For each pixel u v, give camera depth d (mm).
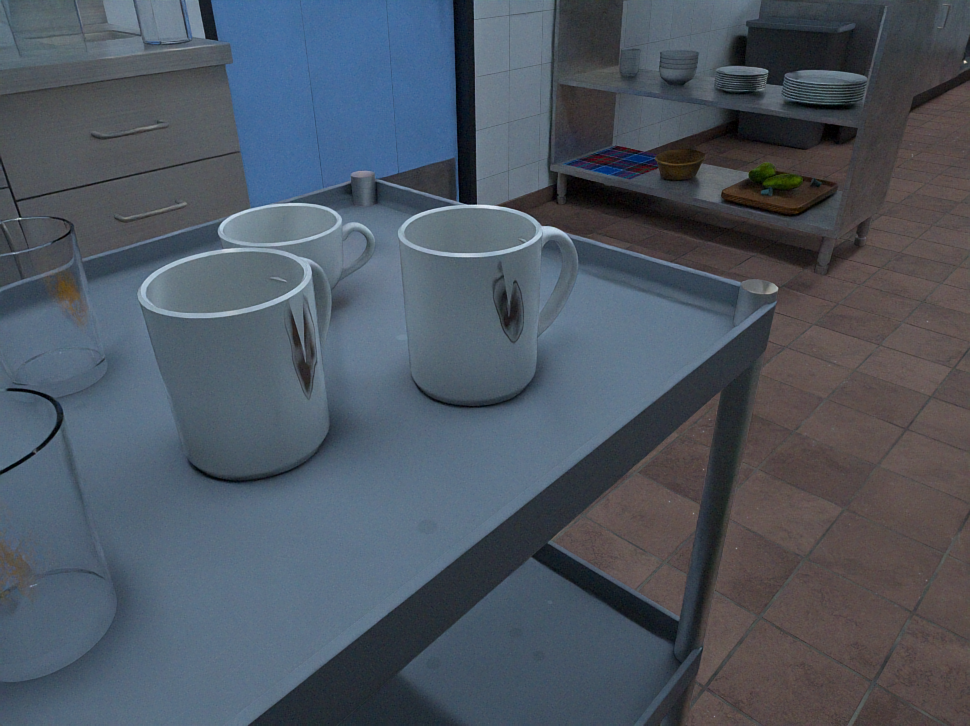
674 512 1595
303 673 256
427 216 443
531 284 412
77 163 1388
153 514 359
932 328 2298
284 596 314
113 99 1395
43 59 1319
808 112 2492
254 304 410
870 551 1489
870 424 1865
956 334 2263
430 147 2850
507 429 416
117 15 1863
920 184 3551
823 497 1631
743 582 1424
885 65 2295
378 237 676
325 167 2534
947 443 1793
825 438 1817
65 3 1754
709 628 1332
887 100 2424
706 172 3149
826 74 2659
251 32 2184
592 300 557
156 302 368
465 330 406
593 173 3158
